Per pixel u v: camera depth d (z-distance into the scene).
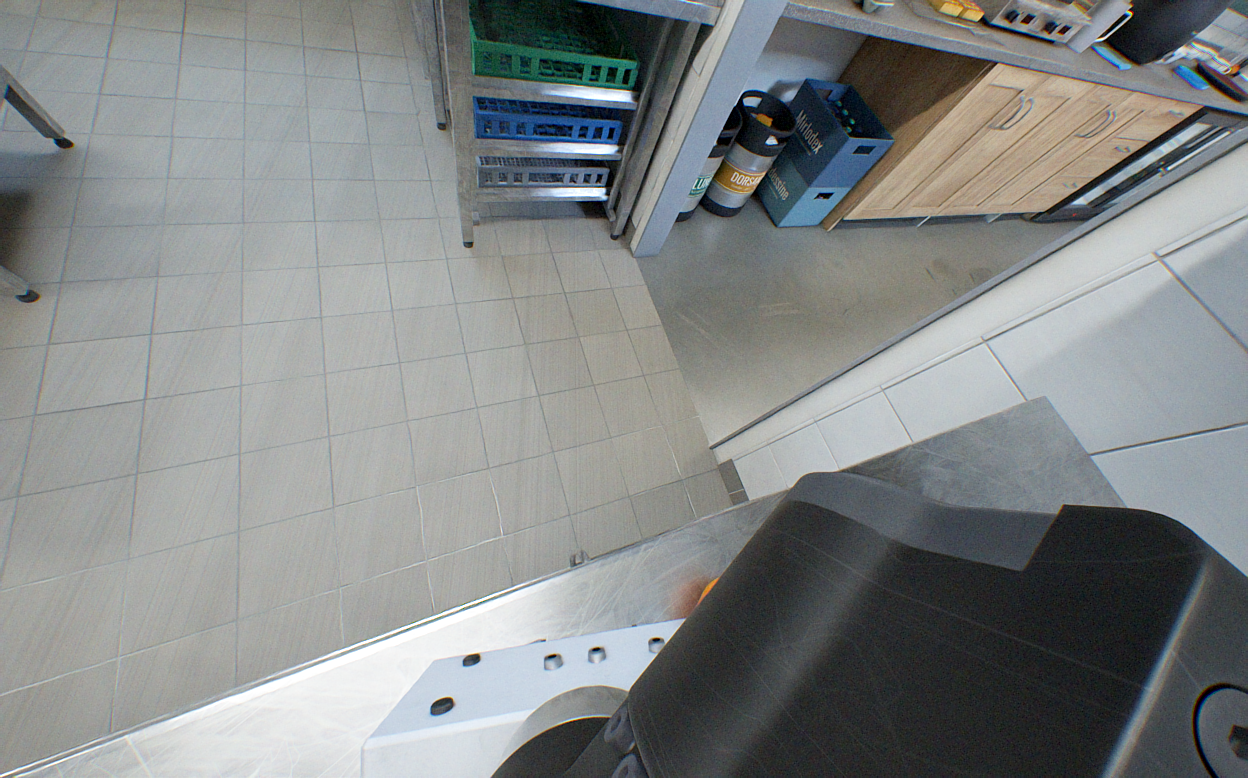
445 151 1.743
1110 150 2.427
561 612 0.312
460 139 1.172
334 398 1.202
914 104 1.779
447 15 0.910
